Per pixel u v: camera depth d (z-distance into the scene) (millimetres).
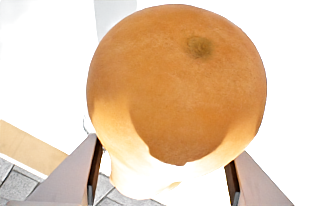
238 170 168
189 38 140
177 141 132
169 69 131
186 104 132
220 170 493
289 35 358
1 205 1676
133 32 138
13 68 436
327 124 418
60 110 467
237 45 143
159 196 548
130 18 145
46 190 150
